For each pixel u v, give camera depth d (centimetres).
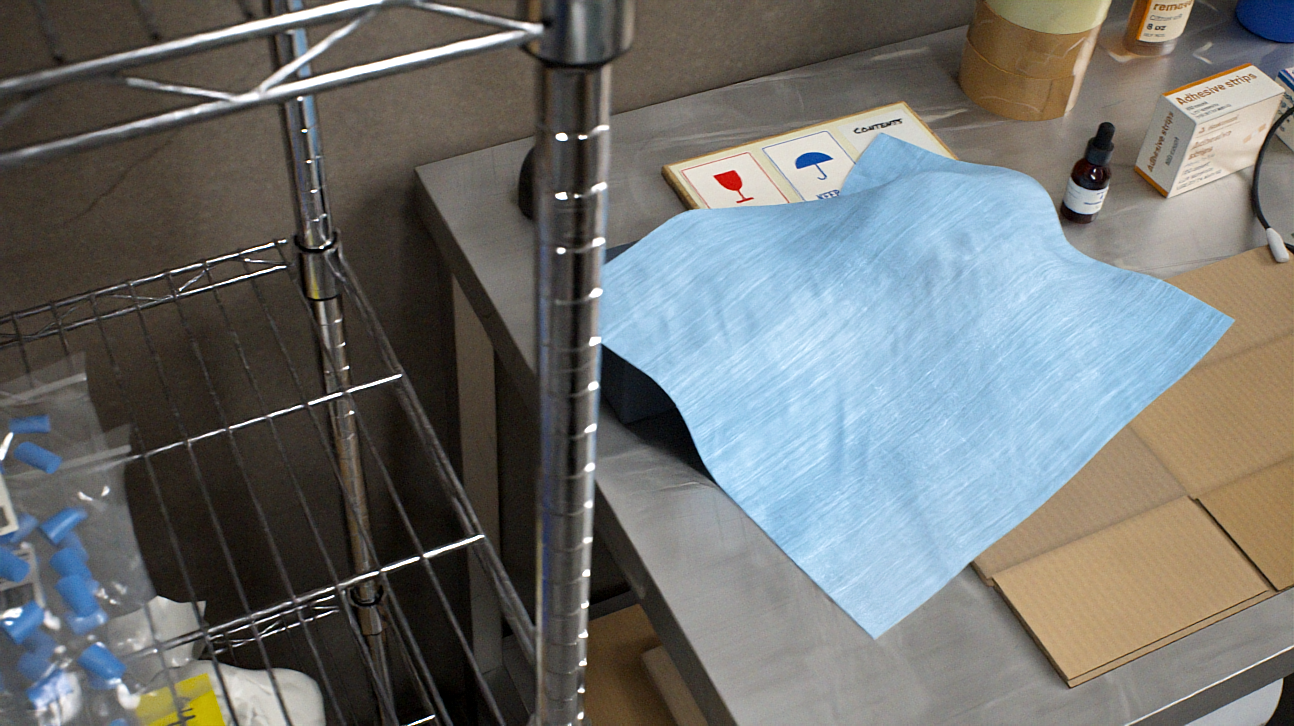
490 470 157.7
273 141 124.6
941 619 102.8
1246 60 148.8
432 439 94.3
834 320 112.1
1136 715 98.4
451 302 138.0
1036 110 139.4
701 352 107.5
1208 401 116.5
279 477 153.9
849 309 112.6
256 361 141.2
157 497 89.9
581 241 53.1
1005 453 111.7
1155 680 100.3
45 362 130.0
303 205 101.5
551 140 50.0
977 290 112.7
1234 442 113.8
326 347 98.6
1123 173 135.8
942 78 144.0
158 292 130.3
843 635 101.6
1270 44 150.9
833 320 112.1
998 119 140.2
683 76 139.9
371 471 159.7
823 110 139.8
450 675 195.3
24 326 126.3
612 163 133.3
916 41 147.9
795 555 105.7
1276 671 104.7
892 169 132.7
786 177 131.6
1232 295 124.6
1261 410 116.1
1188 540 107.3
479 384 147.4
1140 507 109.2
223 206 126.9
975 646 101.5
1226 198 134.2
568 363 57.7
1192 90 130.5
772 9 138.9
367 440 93.6
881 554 106.1
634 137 135.9
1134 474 111.2
